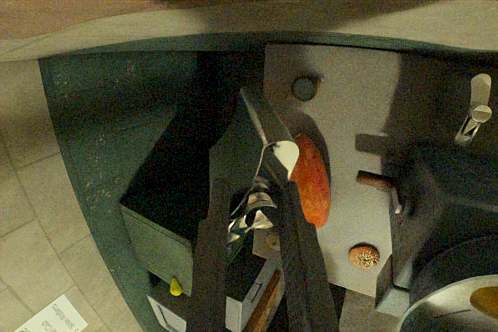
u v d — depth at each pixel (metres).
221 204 0.123
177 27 0.214
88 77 0.751
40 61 0.586
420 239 0.222
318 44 0.369
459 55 0.216
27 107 0.585
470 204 0.180
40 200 0.675
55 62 0.630
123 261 1.087
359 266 0.477
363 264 0.466
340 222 0.475
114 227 1.004
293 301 0.095
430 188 0.232
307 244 0.107
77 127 0.760
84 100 0.761
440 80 0.292
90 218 0.879
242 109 0.185
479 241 0.172
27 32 0.137
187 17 0.158
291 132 0.455
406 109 0.335
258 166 0.123
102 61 0.784
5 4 0.073
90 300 0.918
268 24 0.191
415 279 0.223
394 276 0.261
